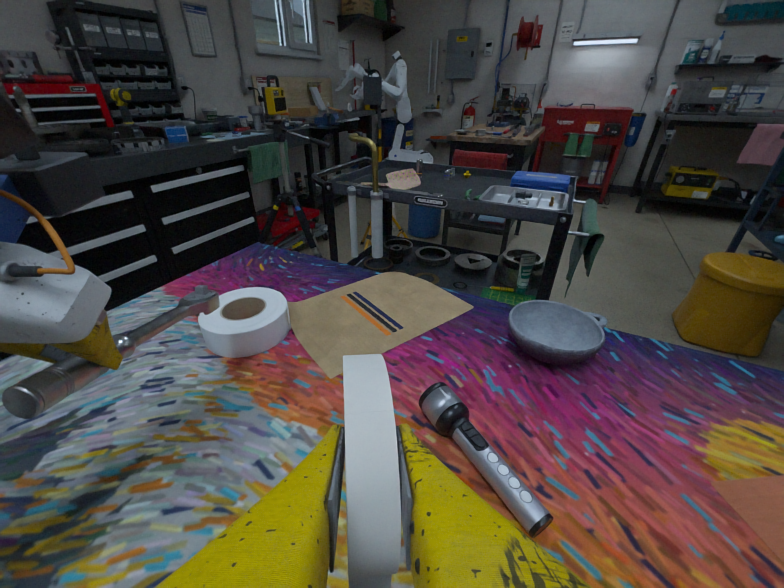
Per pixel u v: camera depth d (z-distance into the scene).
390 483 0.098
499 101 3.962
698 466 0.432
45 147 1.326
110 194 1.480
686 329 1.763
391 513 0.098
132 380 0.560
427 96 4.657
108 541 0.362
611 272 2.430
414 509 0.082
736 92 3.262
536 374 0.570
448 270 1.367
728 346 1.671
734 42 3.238
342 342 0.640
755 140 2.873
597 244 0.898
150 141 1.534
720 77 3.379
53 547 0.357
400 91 3.321
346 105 4.156
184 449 0.453
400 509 0.098
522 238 2.973
